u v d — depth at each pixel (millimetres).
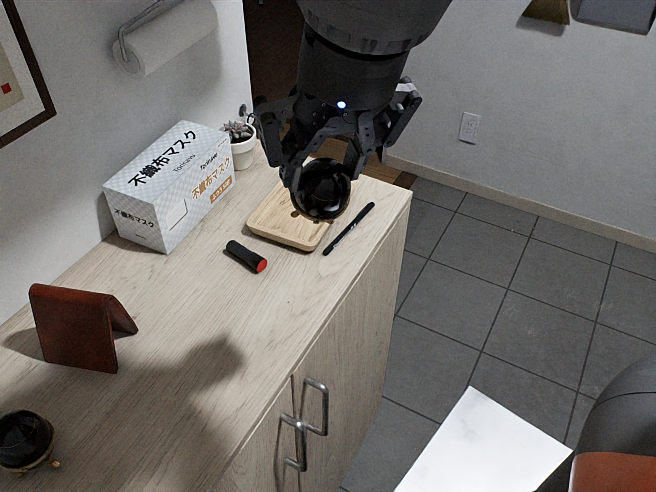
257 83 2978
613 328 1861
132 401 672
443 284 1993
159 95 867
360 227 888
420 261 2071
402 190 953
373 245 860
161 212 794
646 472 367
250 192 947
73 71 712
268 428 710
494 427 853
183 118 937
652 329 1859
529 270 2043
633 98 1804
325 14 326
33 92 653
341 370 947
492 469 807
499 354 1787
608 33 1721
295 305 777
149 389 684
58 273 810
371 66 362
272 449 756
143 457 624
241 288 798
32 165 707
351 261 836
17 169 690
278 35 3382
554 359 1775
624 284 1998
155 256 841
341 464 1261
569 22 1728
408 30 328
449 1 329
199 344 730
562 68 1853
